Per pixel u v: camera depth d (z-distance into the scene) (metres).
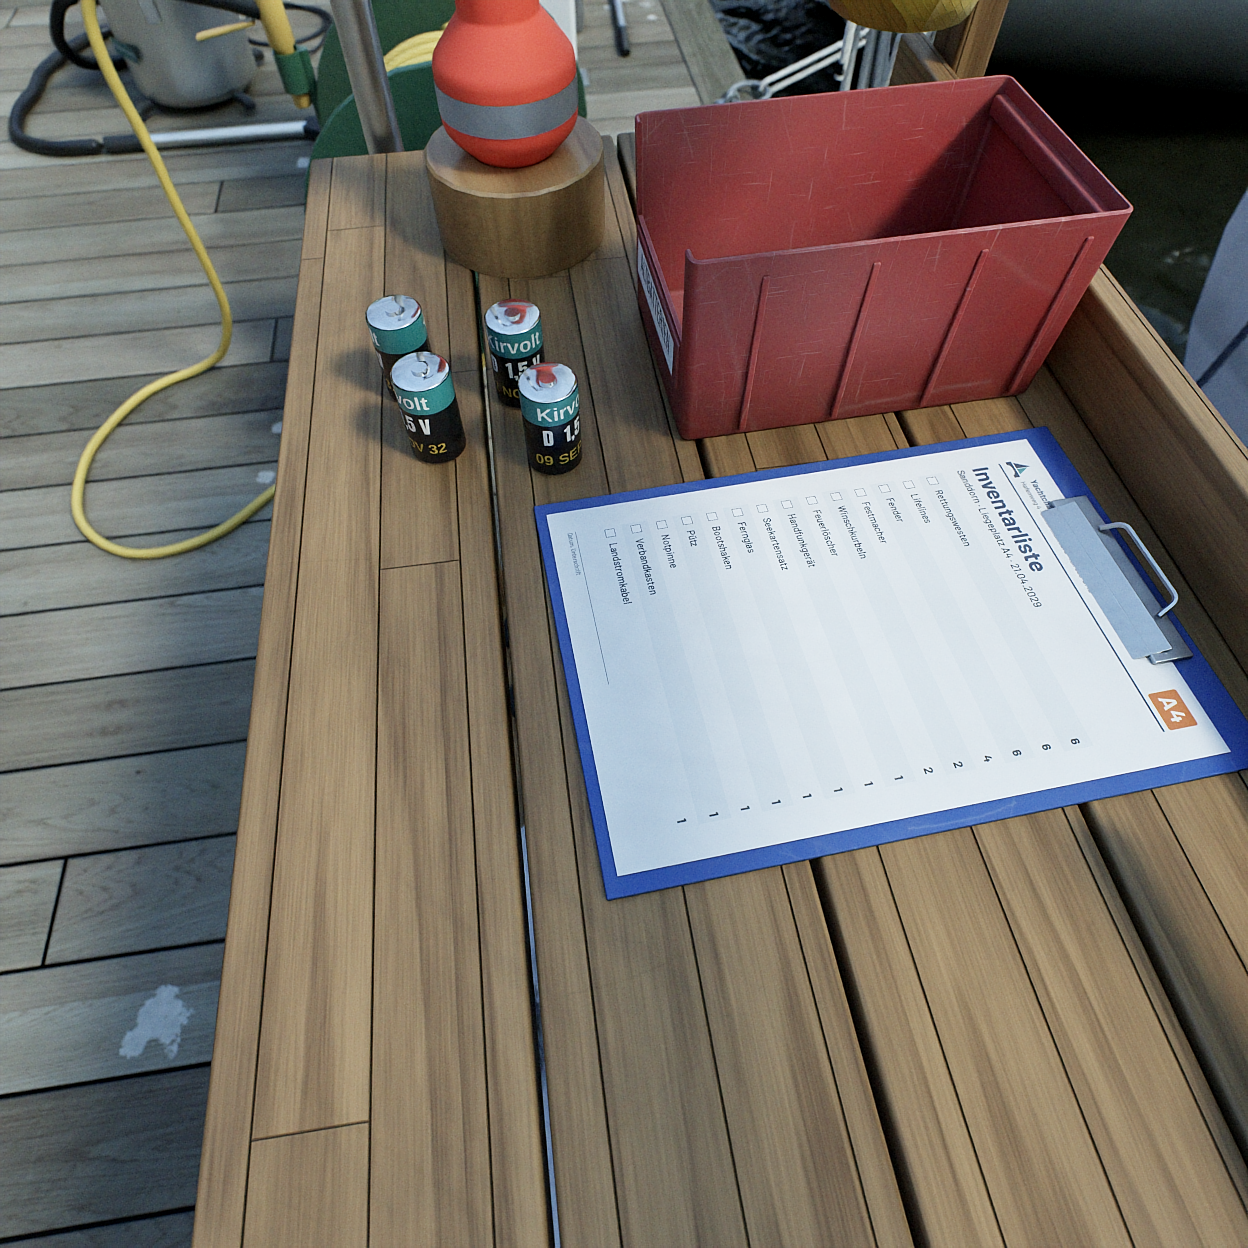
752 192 0.524
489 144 0.530
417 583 0.446
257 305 1.821
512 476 0.489
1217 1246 0.287
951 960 0.339
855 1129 0.307
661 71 2.396
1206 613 0.431
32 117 2.288
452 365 0.542
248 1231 0.292
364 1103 0.313
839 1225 0.292
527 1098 0.314
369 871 0.361
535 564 0.453
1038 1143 0.304
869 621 0.426
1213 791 0.378
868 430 0.506
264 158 2.158
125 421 1.626
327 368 0.542
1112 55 3.080
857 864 0.361
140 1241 0.915
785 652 0.416
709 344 0.439
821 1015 0.329
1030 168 0.485
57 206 2.044
